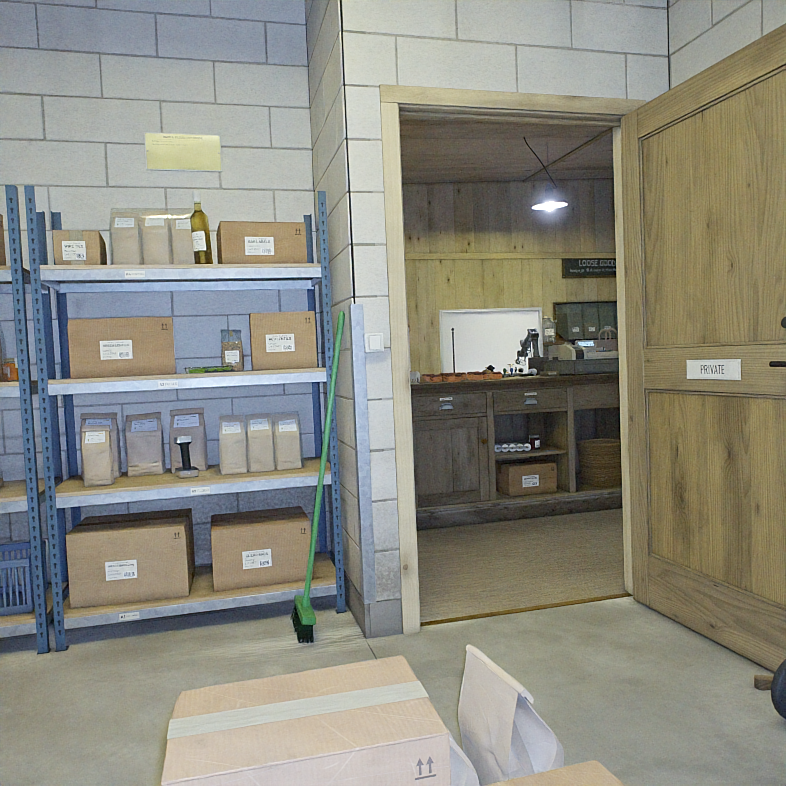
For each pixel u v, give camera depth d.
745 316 2.295
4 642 2.800
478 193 8.336
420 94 2.635
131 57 3.126
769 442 2.229
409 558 2.695
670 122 2.579
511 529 4.246
